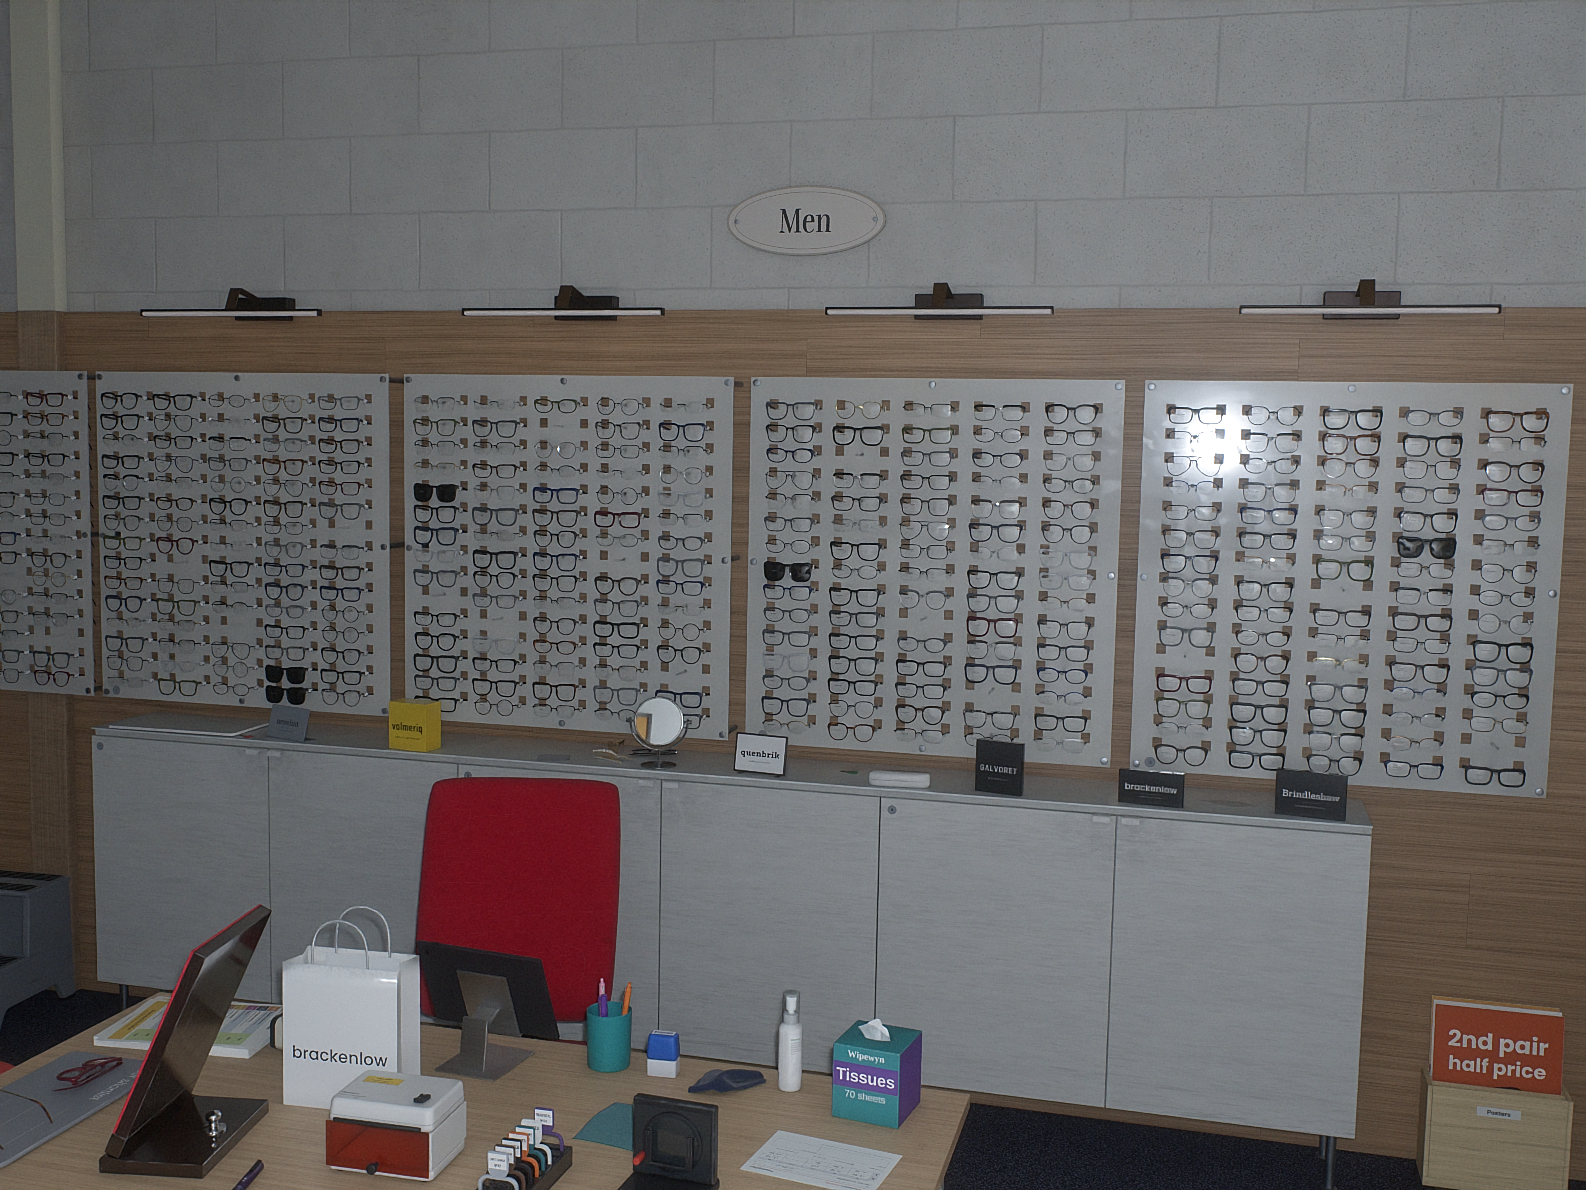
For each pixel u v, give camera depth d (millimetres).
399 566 4711
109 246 4897
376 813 4462
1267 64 3971
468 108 4545
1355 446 3807
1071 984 3983
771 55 4300
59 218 4905
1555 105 3809
